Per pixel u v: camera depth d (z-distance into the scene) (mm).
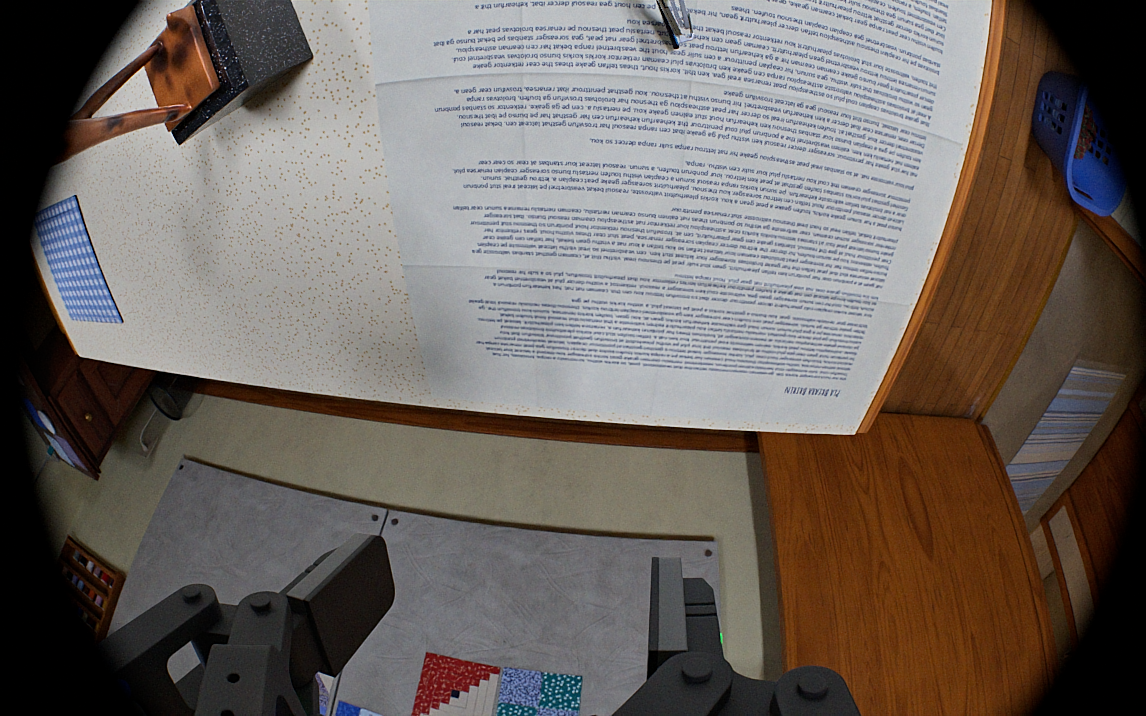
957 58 167
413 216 261
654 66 201
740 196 239
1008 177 966
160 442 1547
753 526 1443
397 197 253
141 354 363
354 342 325
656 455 1642
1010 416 1540
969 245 1128
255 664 58
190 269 292
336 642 94
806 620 1046
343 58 201
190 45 130
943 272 1199
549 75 208
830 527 1240
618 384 328
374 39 196
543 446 1662
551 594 1248
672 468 1605
